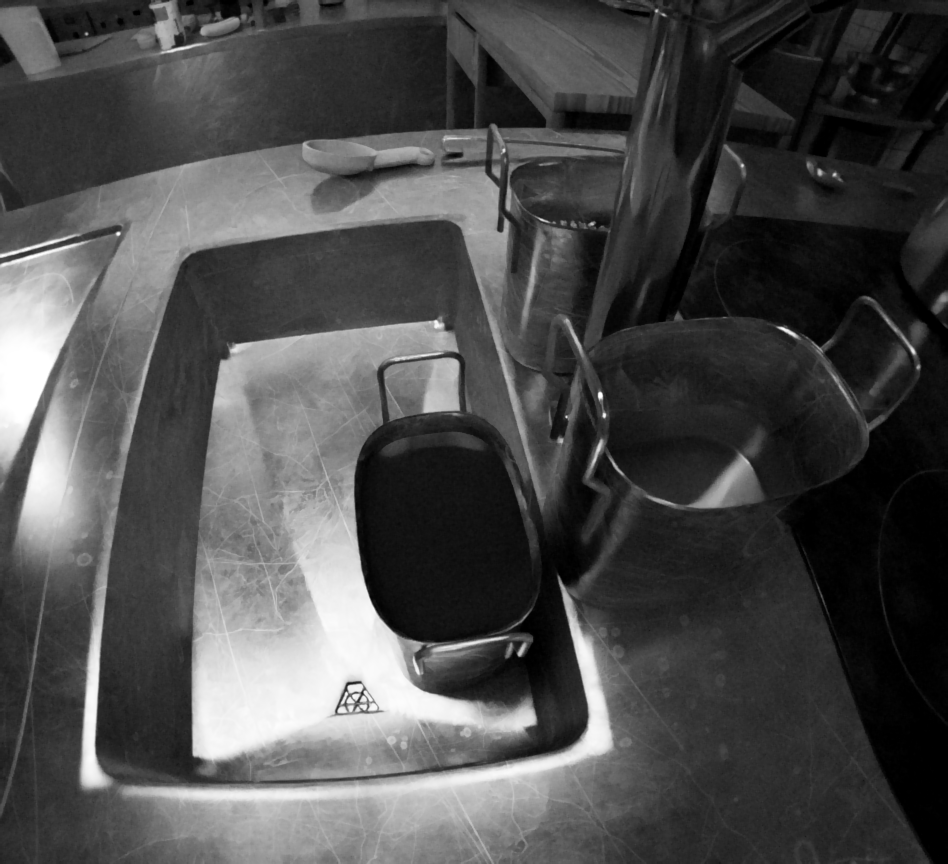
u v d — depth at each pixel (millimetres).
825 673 292
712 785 257
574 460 277
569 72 810
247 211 595
